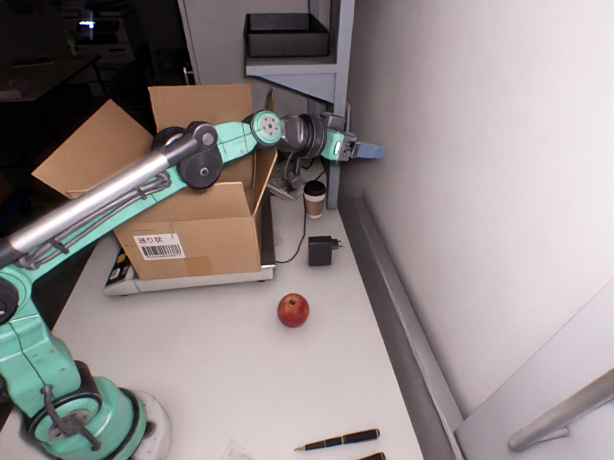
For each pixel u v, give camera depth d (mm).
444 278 506
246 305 714
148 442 471
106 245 852
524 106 321
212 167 310
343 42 676
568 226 284
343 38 670
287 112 1312
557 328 304
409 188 605
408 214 619
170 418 538
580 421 257
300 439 518
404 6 558
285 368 607
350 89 944
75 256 1902
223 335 657
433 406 582
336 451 506
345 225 1165
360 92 851
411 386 677
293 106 1299
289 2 1061
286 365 611
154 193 302
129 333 657
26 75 2334
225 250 638
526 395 314
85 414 358
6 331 293
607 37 237
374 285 877
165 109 784
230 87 780
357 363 616
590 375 245
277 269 796
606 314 229
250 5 1050
